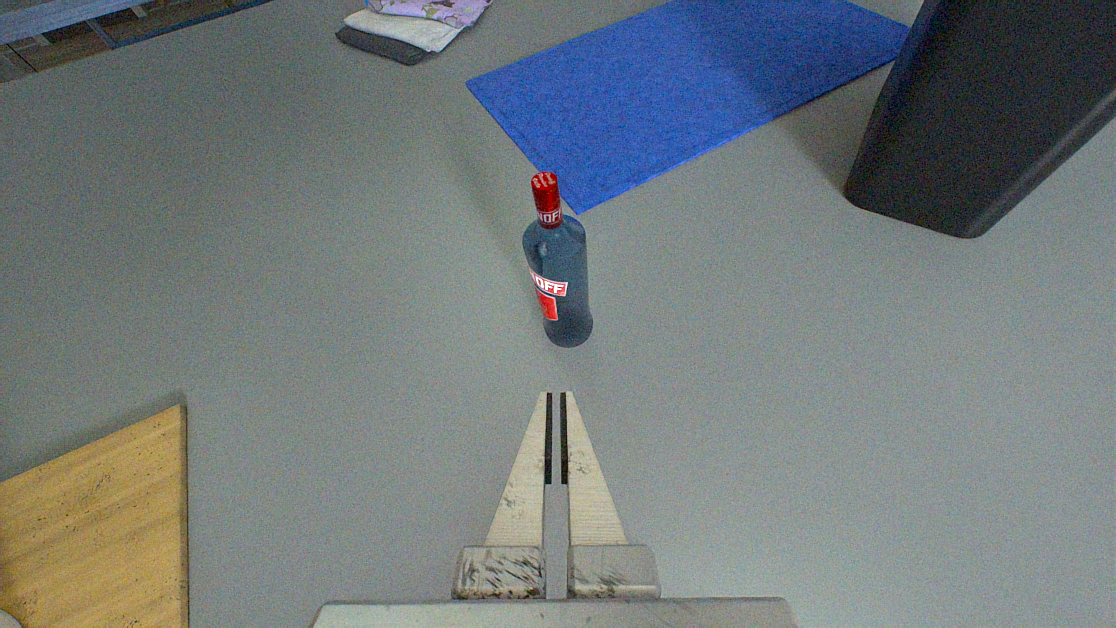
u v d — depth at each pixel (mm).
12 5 1200
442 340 371
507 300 387
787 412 311
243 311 410
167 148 570
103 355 398
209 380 373
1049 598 243
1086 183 394
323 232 457
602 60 574
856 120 469
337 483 315
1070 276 347
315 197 488
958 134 320
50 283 455
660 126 489
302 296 413
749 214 413
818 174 432
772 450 299
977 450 286
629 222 423
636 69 555
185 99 633
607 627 76
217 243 463
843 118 473
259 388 364
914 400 307
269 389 362
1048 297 339
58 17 1220
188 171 538
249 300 416
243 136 567
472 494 302
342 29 671
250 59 681
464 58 619
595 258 403
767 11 599
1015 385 306
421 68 616
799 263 378
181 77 671
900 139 343
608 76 552
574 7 669
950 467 282
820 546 266
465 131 527
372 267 424
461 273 409
